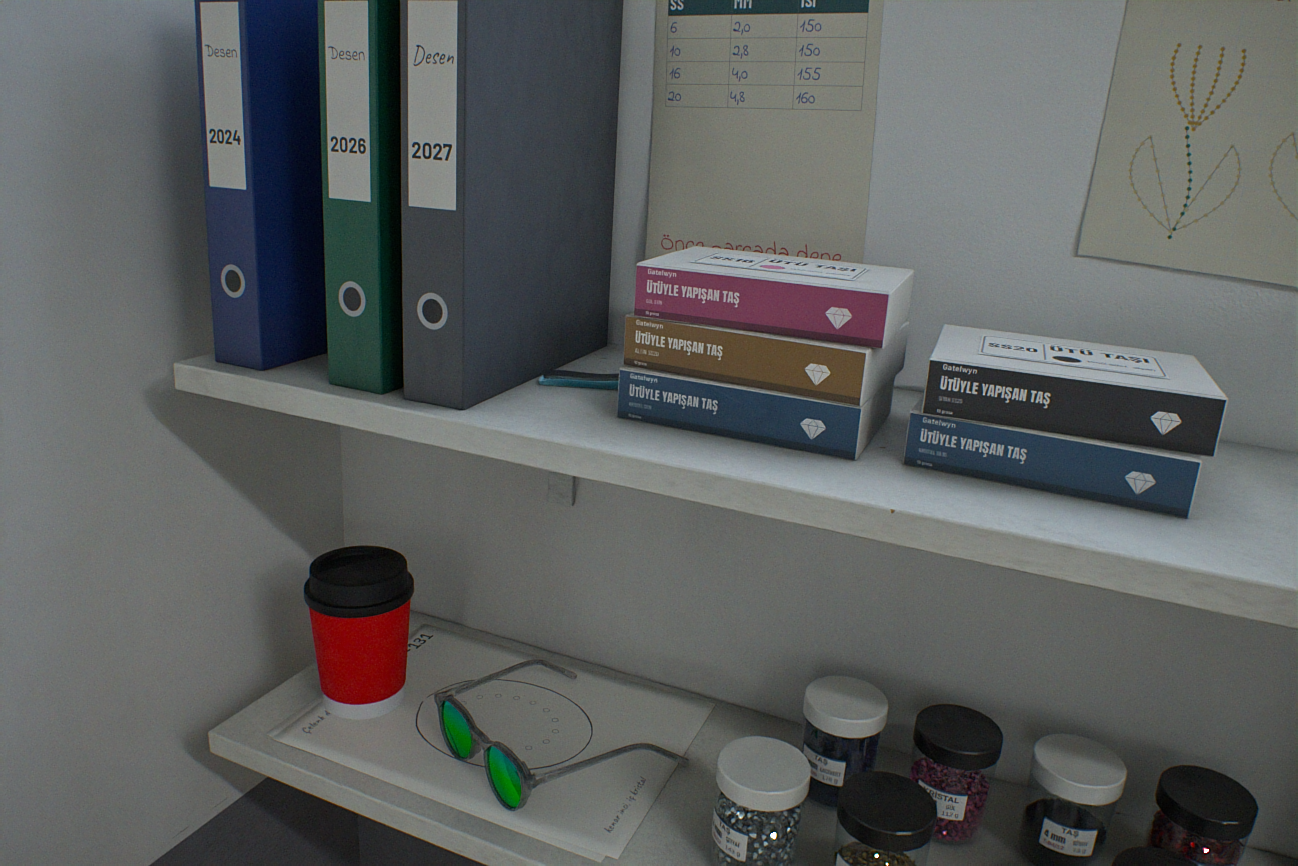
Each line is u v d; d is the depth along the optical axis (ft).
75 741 2.427
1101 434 1.695
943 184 2.247
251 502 2.864
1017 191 2.187
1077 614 2.363
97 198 2.241
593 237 2.448
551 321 2.310
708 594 2.767
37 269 2.135
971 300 2.286
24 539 2.214
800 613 2.666
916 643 2.551
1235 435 2.125
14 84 2.012
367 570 2.594
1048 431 1.724
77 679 2.405
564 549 2.929
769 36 2.320
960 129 2.203
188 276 2.519
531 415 2.007
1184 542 1.555
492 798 2.357
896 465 1.839
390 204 1.999
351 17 1.886
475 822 2.275
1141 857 1.890
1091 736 2.422
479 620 3.132
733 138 2.414
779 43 2.315
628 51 2.472
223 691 2.881
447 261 1.935
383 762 2.460
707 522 2.712
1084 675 2.392
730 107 2.400
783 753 2.166
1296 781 2.245
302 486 3.054
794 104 2.336
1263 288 2.034
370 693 2.603
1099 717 2.402
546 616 3.019
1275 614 1.428
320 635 2.555
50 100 2.092
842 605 2.610
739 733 2.674
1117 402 1.672
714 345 1.913
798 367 1.849
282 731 2.552
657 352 1.970
